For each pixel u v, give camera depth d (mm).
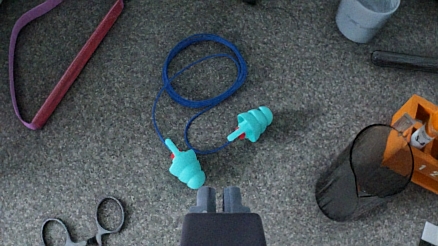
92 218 443
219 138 477
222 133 479
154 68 499
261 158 472
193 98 490
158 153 469
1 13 515
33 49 500
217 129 480
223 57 507
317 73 507
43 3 499
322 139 482
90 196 450
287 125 485
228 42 501
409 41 529
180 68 500
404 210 461
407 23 538
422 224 456
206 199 273
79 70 487
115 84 491
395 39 528
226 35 516
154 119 474
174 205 452
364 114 494
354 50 519
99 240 433
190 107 486
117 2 501
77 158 462
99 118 477
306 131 484
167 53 505
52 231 436
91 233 439
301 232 449
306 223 453
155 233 442
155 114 482
